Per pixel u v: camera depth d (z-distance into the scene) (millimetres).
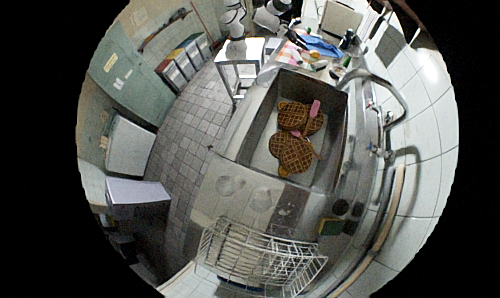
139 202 548
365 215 255
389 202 186
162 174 1169
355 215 292
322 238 311
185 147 1294
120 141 660
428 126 100
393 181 209
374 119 387
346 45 613
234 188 382
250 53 827
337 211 336
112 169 500
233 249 301
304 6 1073
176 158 1247
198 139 1327
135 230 457
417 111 151
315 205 360
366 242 157
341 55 630
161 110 1301
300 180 630
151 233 800
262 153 682
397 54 210
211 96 1524
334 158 487
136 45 540
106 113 444
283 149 619
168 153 1265
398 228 94
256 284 221
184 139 1327
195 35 1289
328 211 349
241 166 409
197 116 1428
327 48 633
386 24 197
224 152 425
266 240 306
